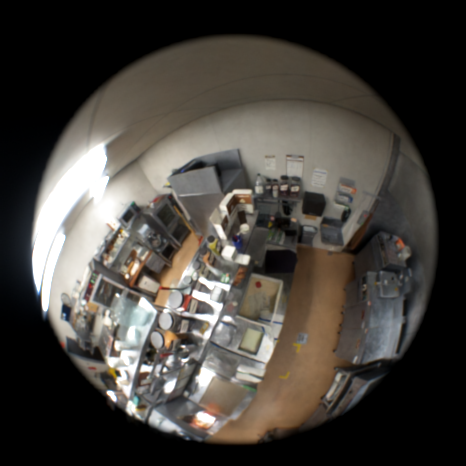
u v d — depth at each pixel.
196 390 0.644
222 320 1.234
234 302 1.000
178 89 0.200
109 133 0.192
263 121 0.938
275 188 1.538
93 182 0.607
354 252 1.853
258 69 0.139
